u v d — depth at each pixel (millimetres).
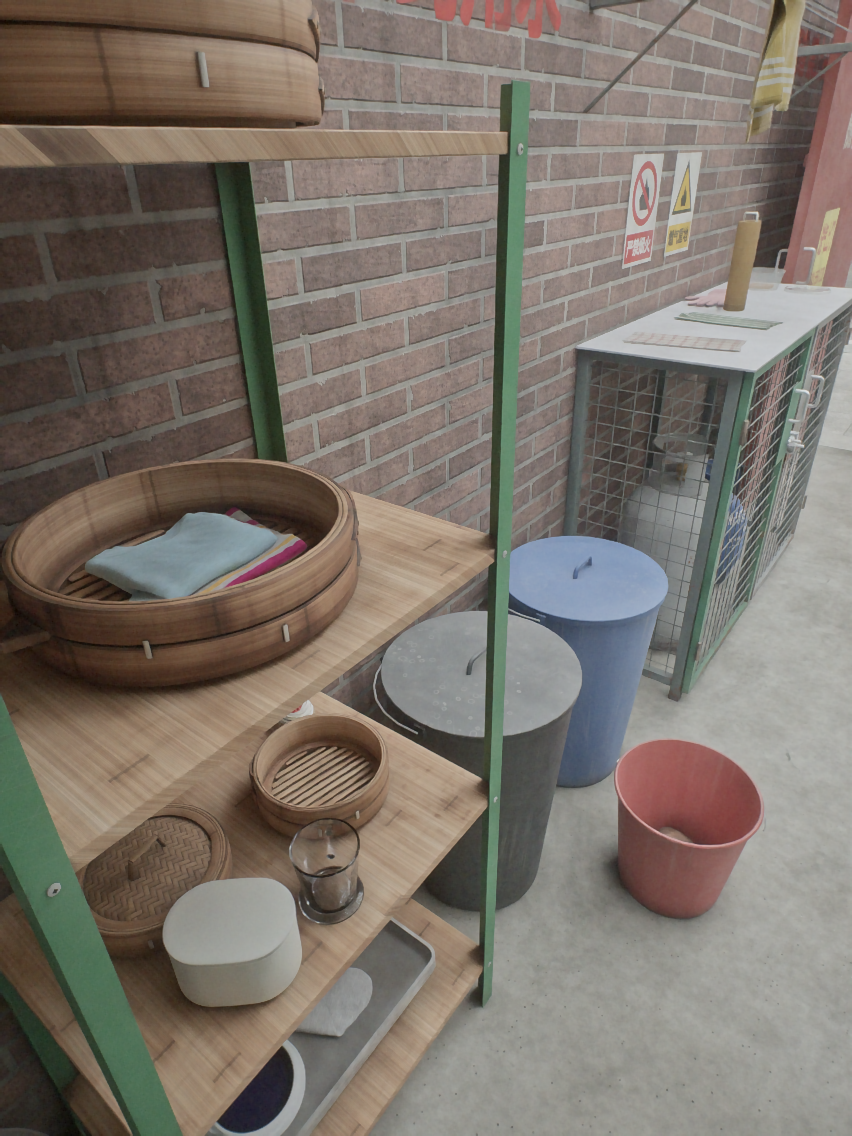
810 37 2640
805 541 2989
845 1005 1372
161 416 953
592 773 1835
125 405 908
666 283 2221
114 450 913
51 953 517
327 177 1057
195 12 440
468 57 1222
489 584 949
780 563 2836
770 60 1432
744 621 2494
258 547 802
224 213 932
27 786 455
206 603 616
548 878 1628
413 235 1242
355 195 1111
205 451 1026
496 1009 1381
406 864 998
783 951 1467
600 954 1471
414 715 1283
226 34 460
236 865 1003
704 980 1420
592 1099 1246
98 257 828
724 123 2219
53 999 847
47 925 499
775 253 3110
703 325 2027
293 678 666
